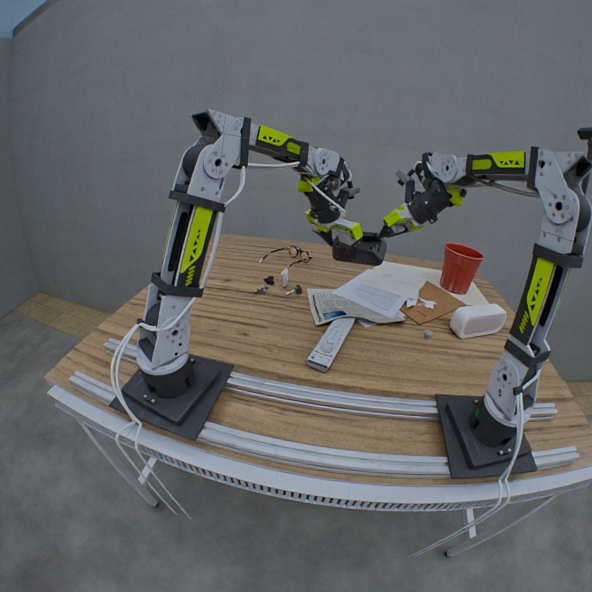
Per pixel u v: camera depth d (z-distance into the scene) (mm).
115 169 1487
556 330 1392
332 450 390
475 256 951
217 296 844
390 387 553
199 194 360
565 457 308
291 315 779
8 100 1292
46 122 1377
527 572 504
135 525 768
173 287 378
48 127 1396
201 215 371
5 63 1053
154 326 392
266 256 1099
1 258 1737
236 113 1234
